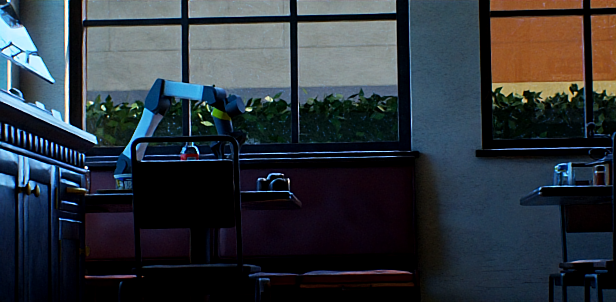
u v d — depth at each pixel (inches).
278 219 250.00
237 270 190.71
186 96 216.82
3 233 139.93
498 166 252.51
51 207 160.13
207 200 189.08
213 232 250.43
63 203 166.10
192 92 216.29
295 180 250.77
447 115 253.56
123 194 203.93
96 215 251.59
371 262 251.01
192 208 189.30
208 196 188.98
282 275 233.17
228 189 188.65
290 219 250.00
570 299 250.28
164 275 193.26
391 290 232.57
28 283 149.17
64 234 166.53
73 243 172.42
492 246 251.52
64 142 165.89
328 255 248.87
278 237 249.60
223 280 191.55
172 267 192.02
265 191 203.21
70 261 169.82
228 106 213.03
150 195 189.28
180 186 188.88
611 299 249.99
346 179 250.47
